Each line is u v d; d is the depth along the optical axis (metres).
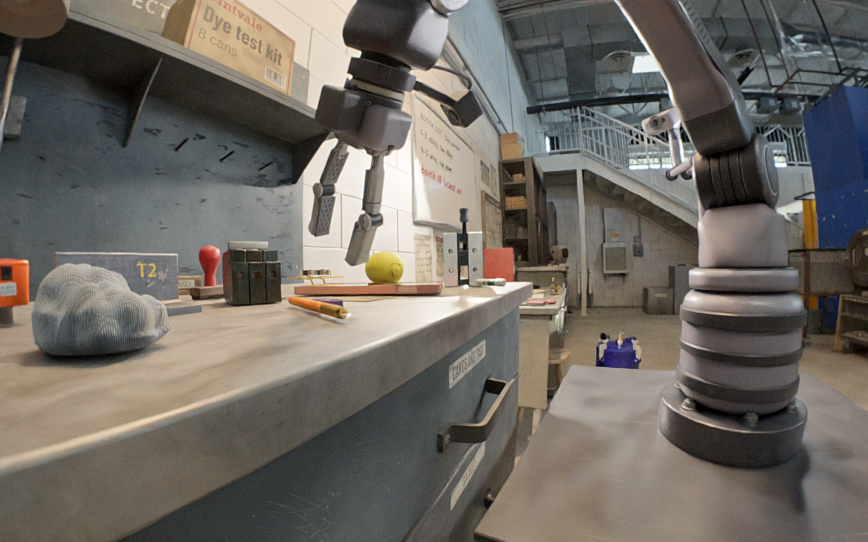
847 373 1.458
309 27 0.945
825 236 2.671
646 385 0.522
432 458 0.252
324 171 0.234
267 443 0.094
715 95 0.259
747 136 0.265
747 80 6.016
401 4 0.151
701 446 0.282
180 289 0.482
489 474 0.430
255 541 0.098
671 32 0.250
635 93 7.984
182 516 0.075
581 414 0.445
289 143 0.892
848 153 2.043
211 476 0.074
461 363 0.315
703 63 0.248
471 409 0.347
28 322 0.163
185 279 0.491
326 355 0.131
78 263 0.185
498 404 0.318
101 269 0.110
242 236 0.760
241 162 0.746
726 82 0.246
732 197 0.303
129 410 0.063
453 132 2.199
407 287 0.412
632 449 0.331
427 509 0.249
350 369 0.136
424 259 1.776
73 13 0.241
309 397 0.113
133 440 0.056
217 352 0.129
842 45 2.484
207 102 0.591
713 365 0.296
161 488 0.060
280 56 0.664
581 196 5.543
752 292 0.273
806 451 0.222
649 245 6.048
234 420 0.084
